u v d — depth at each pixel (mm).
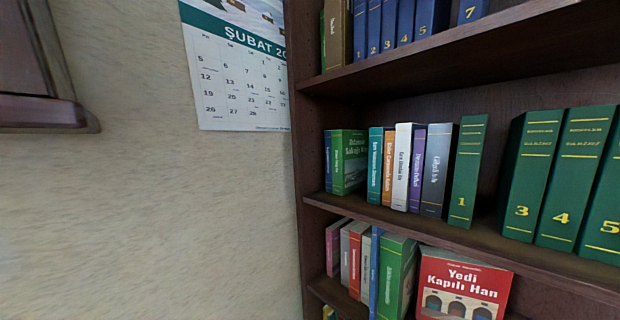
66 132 182
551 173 200
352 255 403
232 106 336
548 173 200
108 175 239
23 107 122
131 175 254
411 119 458
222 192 349
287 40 351
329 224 514
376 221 293
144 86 254
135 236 265
